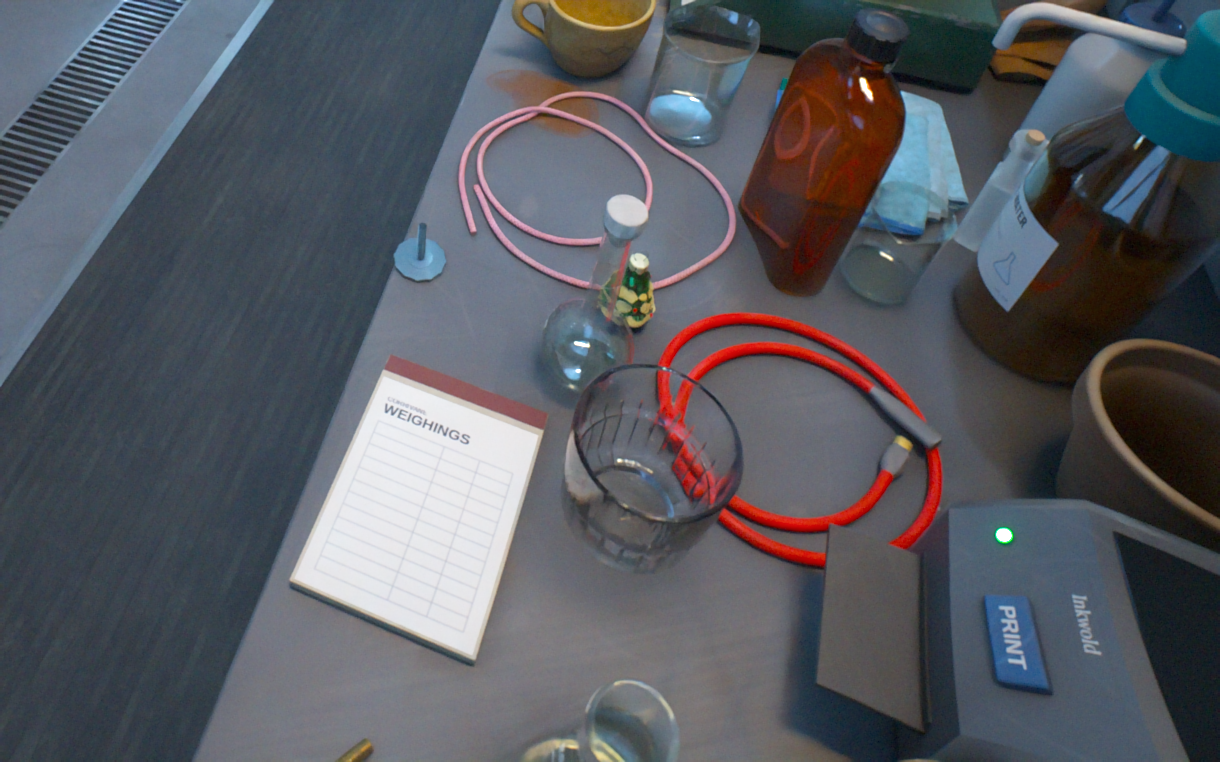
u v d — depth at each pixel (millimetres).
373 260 1797
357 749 473
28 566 1373
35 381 1591
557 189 761
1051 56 874
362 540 549
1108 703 408
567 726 490
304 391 1597
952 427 623
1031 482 596
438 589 531
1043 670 420
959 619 454
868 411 630
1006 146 818
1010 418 628
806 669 514
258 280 1753
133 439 1524
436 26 2316
